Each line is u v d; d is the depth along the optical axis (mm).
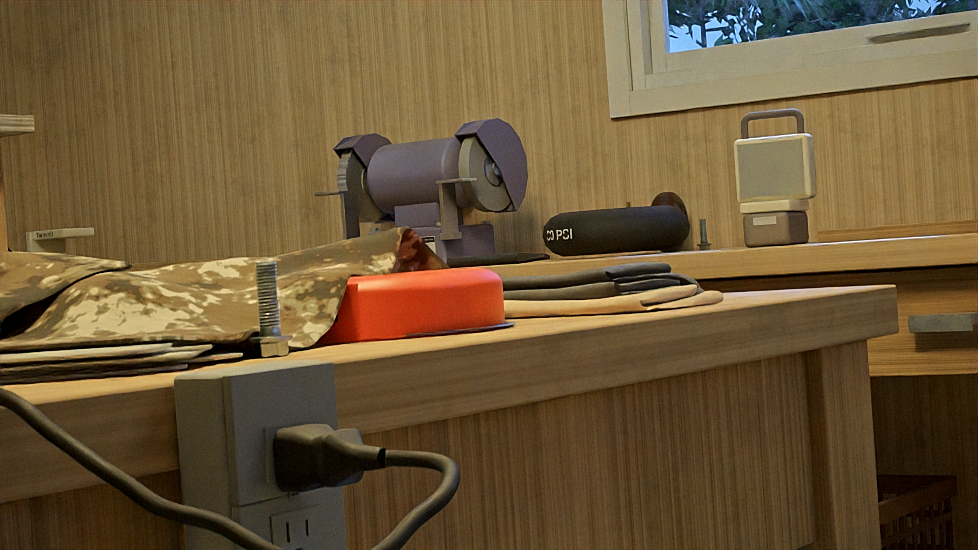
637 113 3395
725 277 2664
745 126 2891
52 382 881
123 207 4200
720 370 1300
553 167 3522
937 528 3111
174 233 4111
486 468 1066
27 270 1121
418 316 1091
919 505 2850
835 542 1405
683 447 1252
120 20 4177
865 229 2711
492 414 1073
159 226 4137
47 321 1063
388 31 3736
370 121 3774
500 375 1030
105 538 827
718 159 3317
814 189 2853
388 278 1095
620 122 3431
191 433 815
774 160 2852
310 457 809
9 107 4258
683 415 1255
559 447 1129
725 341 1246
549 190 3529
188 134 4072
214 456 808
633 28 3408
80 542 815
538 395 1060
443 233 3231
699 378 1275
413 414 964
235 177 3997
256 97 3951
